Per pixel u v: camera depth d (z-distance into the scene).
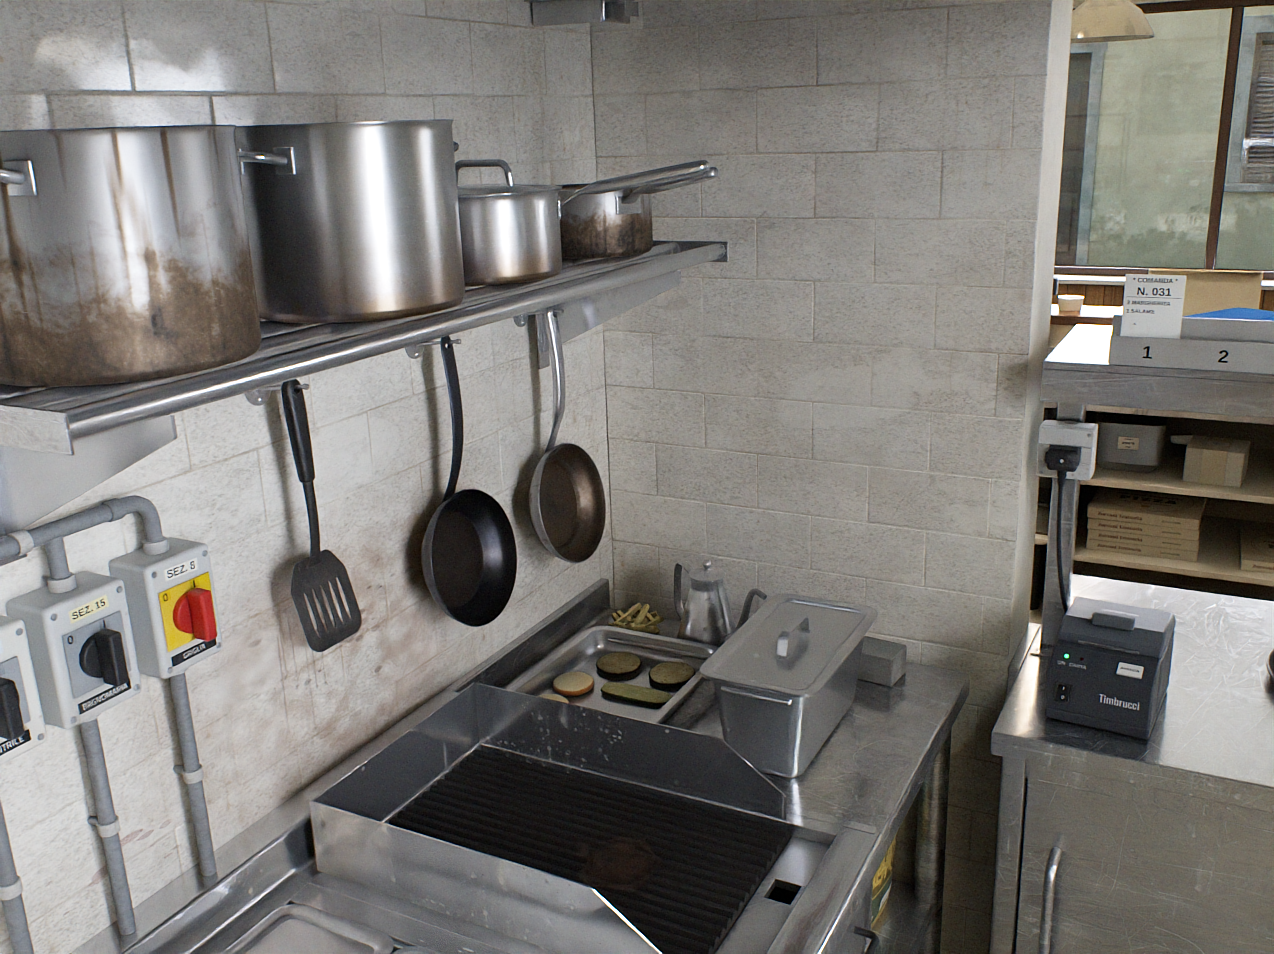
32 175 0.892
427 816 1.598
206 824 1.356
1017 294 1.780
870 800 1.584
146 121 1.224
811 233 1.903
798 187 1.892
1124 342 1.683
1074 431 1.845
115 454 1.019
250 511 1.413
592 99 2.014
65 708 1.143
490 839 1.533
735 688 1.620
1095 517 3.799
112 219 0.917
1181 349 1.650
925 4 1.727
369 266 1.202
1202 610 2.141
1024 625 2.077
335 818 1.430
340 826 1.430
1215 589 4.164
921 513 1.948
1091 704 1.731
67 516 1.191
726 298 2.005
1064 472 1.850
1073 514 1.932
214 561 1.371
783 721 1.604
